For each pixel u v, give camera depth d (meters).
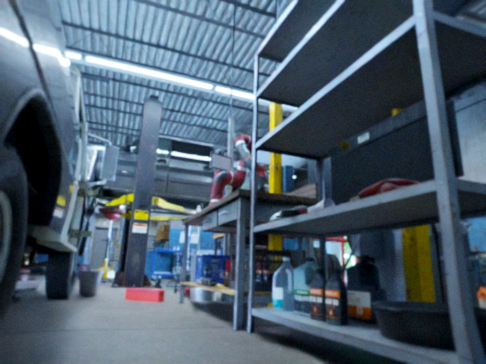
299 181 13.911
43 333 1.727
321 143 2.199
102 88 8.263
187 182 7.627
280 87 2.264
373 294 1.513
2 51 0.654
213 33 6.229
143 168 6.610
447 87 1.497
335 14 1.607
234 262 2.509
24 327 1.887
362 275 1.596
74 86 2.321
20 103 0.775
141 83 7.998
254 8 5.538
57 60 1.116
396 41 1.215
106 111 9.494
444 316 0.997
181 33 6.227
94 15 5.797
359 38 1.766
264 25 5.982
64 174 1.625
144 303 3.429
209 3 5.517
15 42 0.709
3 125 0.715
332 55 1.915
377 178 1.466
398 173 1.362
